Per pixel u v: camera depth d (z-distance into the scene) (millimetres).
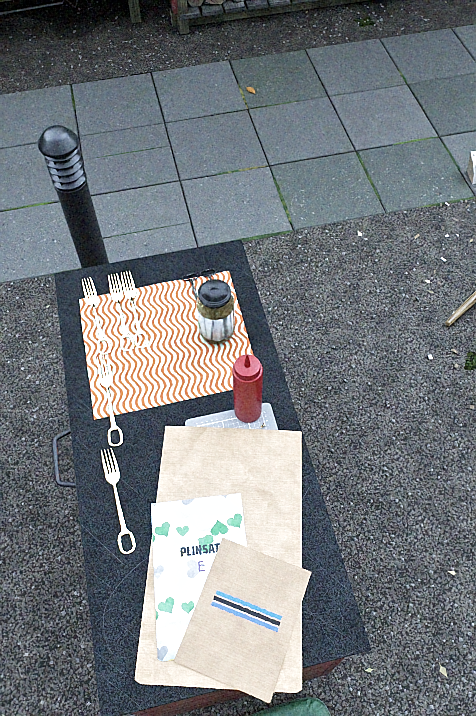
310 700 1461
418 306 2085
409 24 2942
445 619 1575
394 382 1937
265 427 1252
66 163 1665
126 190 2381
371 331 2037
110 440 1241
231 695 1323
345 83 2709
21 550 1678
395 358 1982
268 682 1014
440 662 1524
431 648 1540
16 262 2200
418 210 2311
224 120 2589
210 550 1126
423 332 2031
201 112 2616
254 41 2886
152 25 2960
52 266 2189
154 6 3045
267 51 2845
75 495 1756
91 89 2706
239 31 2929
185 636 1050
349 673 1514
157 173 2428
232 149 2495
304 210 2317
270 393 1296
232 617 1066
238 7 2861
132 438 1246
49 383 1946
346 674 1513
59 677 1515
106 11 3027
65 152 1624
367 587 1618
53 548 1679
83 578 1637
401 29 2917
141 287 1443
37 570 1649
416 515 1717
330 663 1229
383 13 2993
